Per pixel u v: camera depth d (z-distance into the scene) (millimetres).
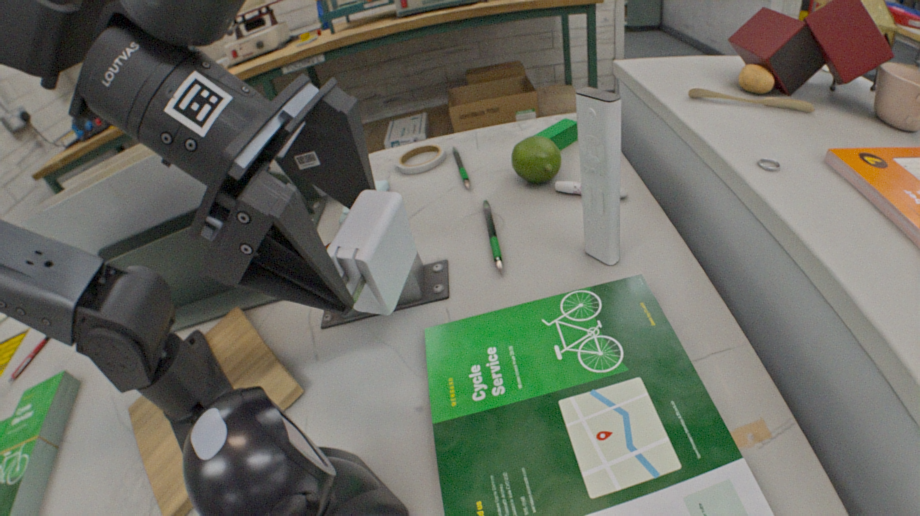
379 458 290
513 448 285
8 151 875
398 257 281
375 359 352
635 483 268
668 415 302
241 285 180
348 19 1624
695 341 365
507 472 273
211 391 287
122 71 108
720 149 400
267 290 194
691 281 414
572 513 255
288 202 164
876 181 344
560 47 2305
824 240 304
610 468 276
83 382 313
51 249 158
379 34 1378
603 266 429
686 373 326
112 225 284
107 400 300
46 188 1108
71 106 107
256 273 191
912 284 272
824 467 336
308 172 248
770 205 336
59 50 86
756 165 379
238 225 152
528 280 417
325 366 346
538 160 495
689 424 297
